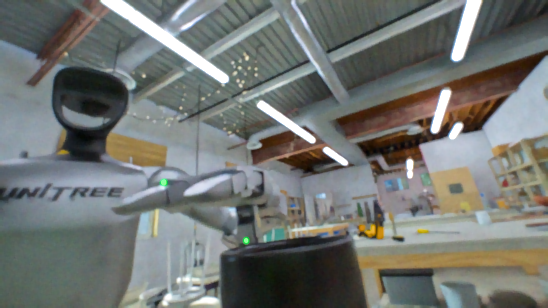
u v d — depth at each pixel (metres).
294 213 9.040
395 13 3.355
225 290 0.114
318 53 2.792
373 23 3.484
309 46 2.647
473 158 6.567
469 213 3.185
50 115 3.217
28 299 0.273
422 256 1.135
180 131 5.233
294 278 0.102
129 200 0.150
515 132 5.010
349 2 3.068
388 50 4.110
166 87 4.358
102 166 0.374
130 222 0.363
